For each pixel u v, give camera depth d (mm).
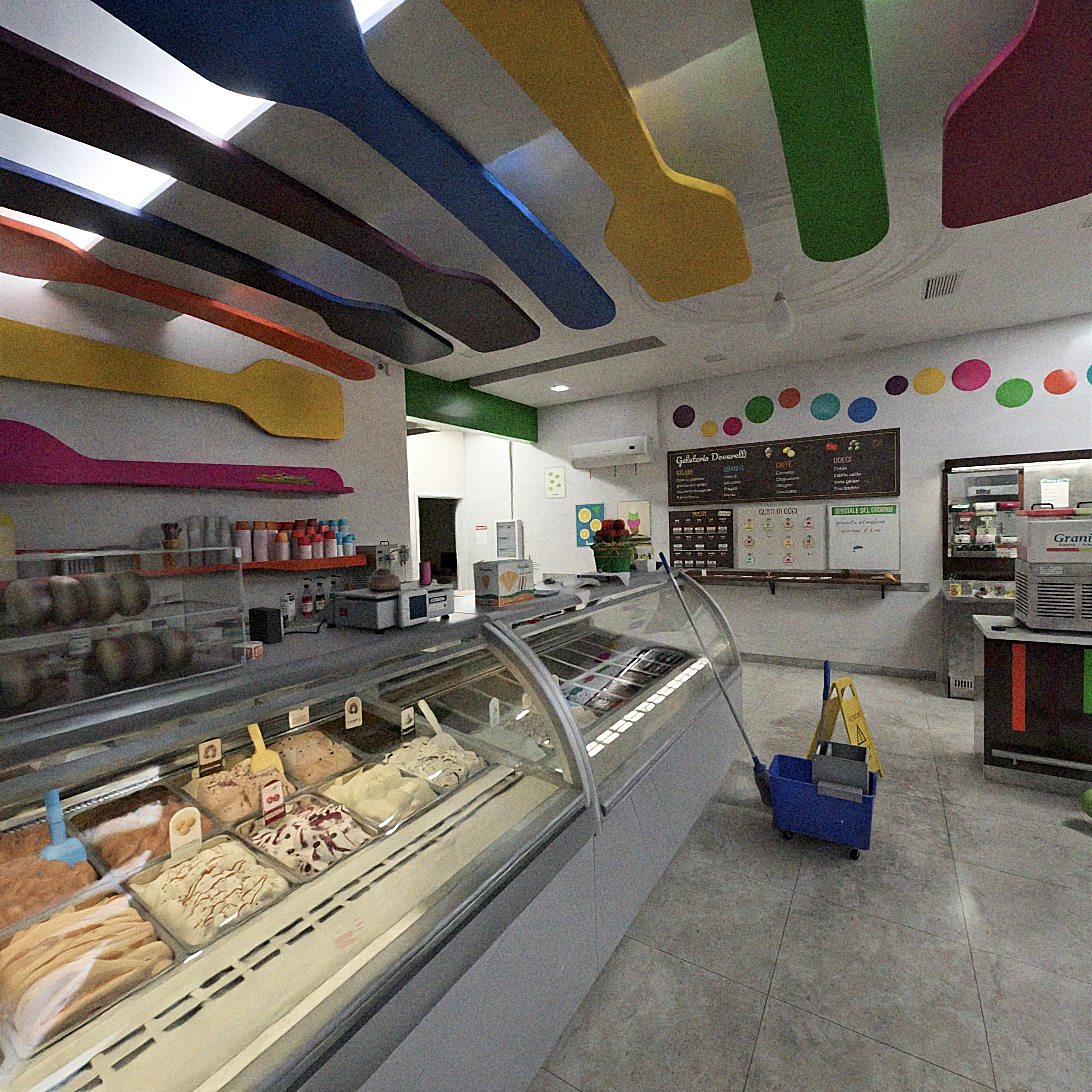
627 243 2608
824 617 5682
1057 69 1678
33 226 2482
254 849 1402
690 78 1991
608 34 1614
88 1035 919
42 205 2251
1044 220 3043
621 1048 1658
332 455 4733
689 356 5352
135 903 1205
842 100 1808
